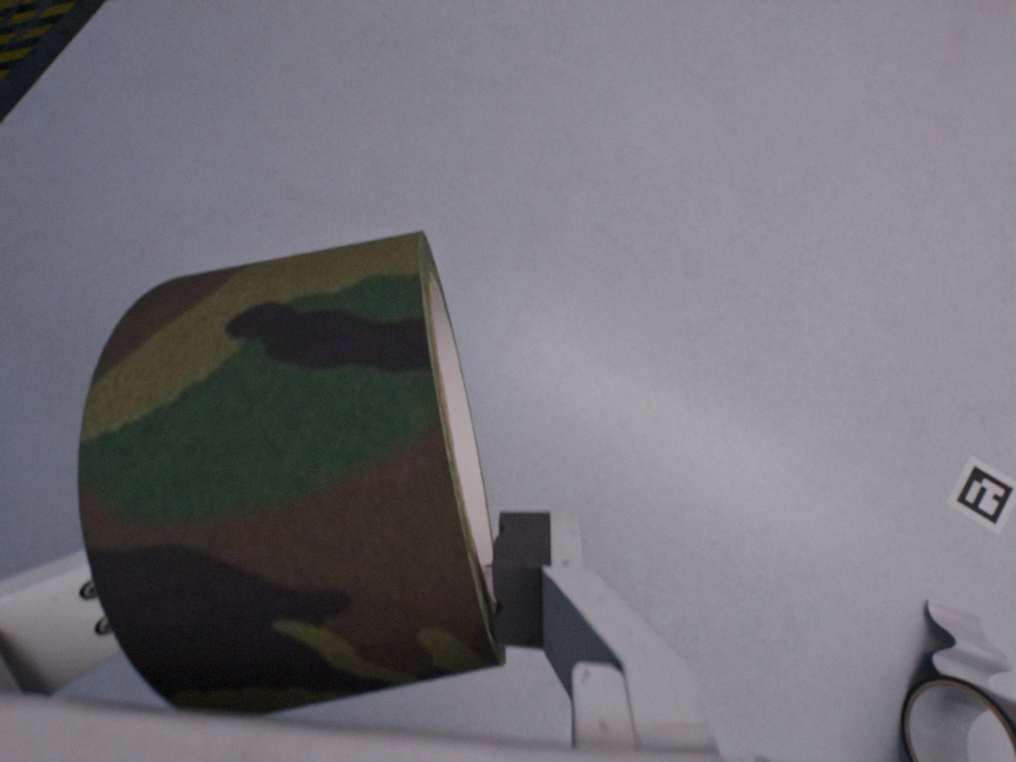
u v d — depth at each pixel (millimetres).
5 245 452
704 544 399
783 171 444
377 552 64
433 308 130
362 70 470
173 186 457
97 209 455
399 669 75
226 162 459
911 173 441
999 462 403
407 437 64
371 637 69
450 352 147
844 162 444
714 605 392
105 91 473
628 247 437
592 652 57
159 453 64
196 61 476
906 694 379
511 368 424
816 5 468
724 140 450
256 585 64
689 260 434
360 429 64
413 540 64
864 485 402
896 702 378
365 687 79
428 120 460
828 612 389
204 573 63
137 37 481
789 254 433
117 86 474
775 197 441
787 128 450
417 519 64
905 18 464
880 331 421
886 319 422
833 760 373
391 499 63
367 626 68
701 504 403
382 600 66
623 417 415
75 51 481
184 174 458
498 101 462
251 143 461
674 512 403
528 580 70
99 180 460
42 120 470
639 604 393
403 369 66
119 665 396
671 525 402
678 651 387
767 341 422
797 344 421
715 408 415
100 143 465
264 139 462
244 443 64
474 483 150
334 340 69
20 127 470
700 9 471
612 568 398
